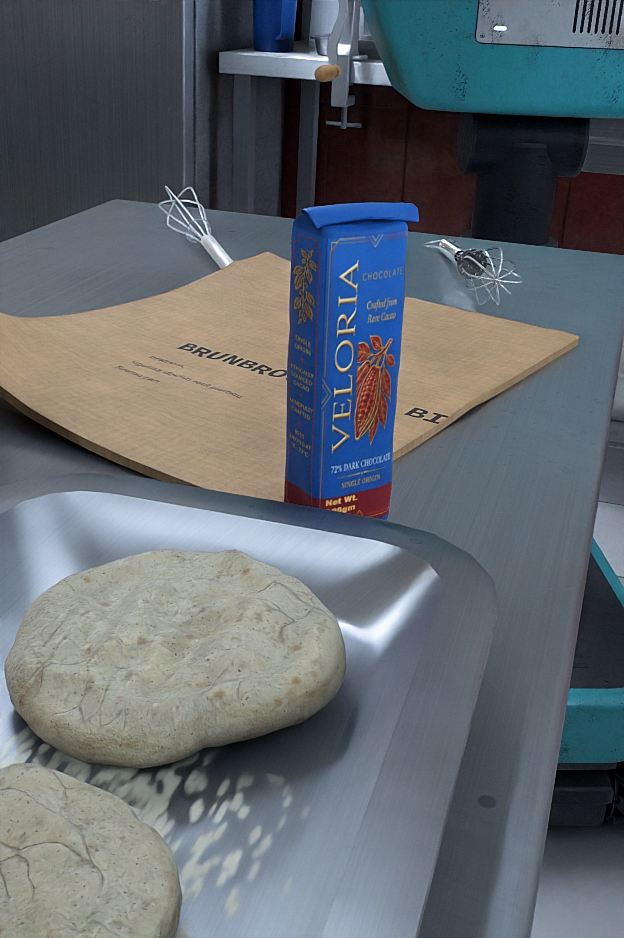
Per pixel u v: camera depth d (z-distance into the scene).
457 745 0.245
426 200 2.721
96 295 0.636
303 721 0.283
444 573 0.314
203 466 0.416
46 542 0.343
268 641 0.282
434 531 0.385
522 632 0.328
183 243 0.763
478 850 0.245
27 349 0.500
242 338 0.556
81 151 2.238
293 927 0.211
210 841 0.241
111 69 2.150
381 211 0.329
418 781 0.233
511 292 0.682
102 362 0.511
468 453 0.449
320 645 0.280
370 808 0.225
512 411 0.495
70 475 0.363
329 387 0.342
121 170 2.227
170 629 0.286
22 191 2.314
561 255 0.780
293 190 2.815
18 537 0.337
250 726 0.263
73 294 0.636
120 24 2.109
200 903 0.227
